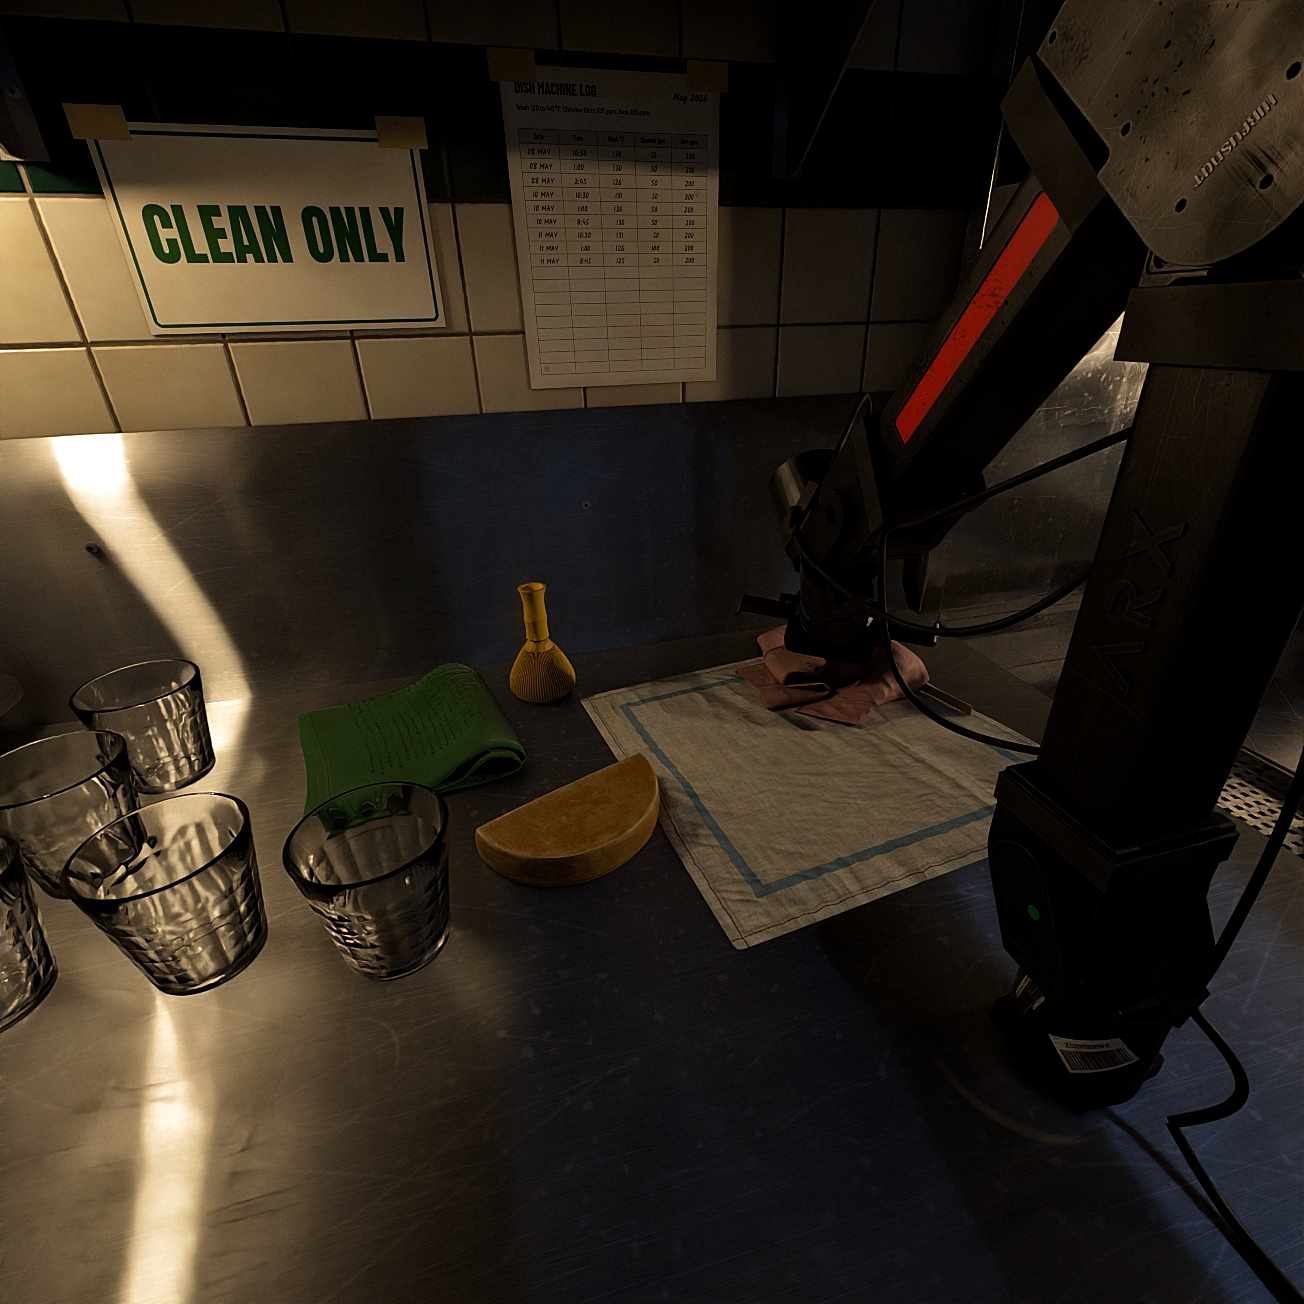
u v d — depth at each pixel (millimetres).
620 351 684
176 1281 258
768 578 788
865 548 418
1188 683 228
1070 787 277
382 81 549
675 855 457
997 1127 300
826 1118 305
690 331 693
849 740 574
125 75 510
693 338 697
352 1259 263
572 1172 288
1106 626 250
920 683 638
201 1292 255
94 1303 253
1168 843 260
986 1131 299
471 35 550
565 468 672
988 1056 329
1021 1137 296
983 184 636
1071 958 277
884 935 394
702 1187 282
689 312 685
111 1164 295
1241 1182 279
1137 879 261
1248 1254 258
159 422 611
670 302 676
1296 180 163
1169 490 219
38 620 610
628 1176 286
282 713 639
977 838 464
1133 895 272
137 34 502
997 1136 297
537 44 563
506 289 635
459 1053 336
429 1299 251
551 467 669
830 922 404
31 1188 287
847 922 403
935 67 646
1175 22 184
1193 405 208
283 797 524
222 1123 309
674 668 703
